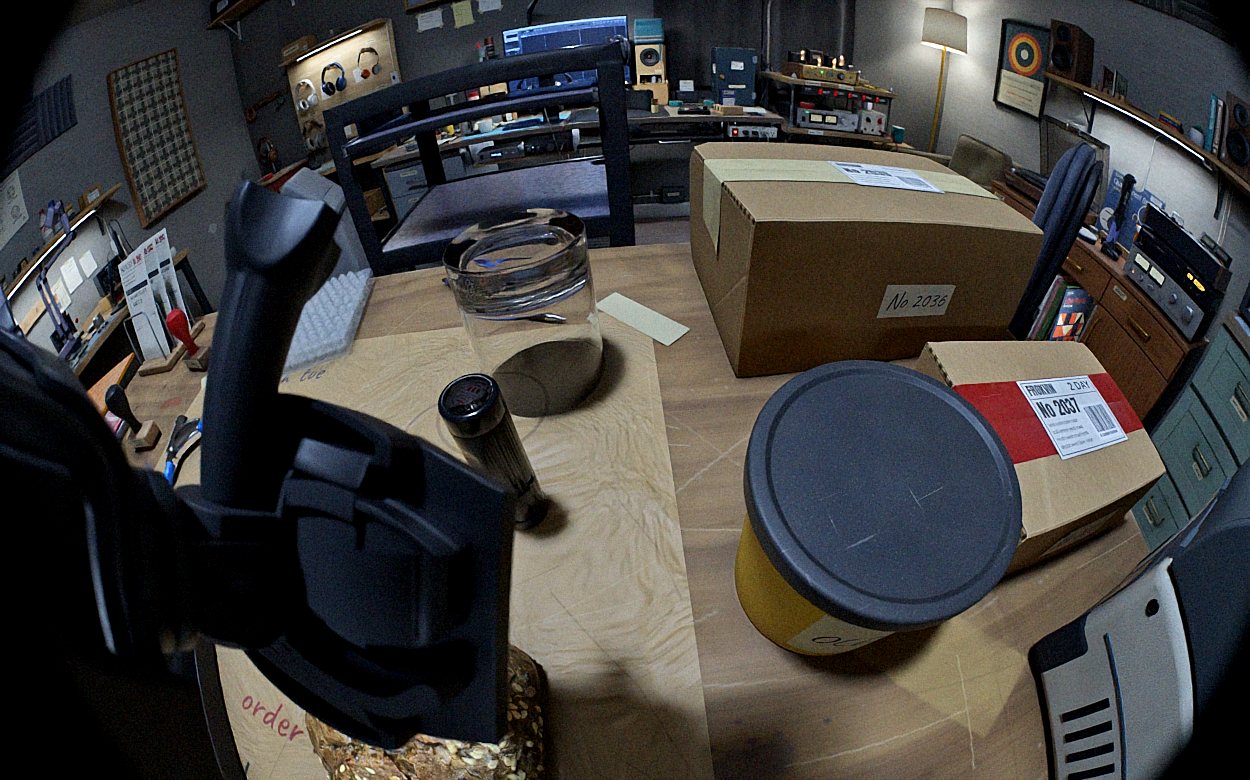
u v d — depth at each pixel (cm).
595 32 162.0
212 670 8.9
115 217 79.9
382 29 158.6
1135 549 10.9
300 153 198.5
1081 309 112.1
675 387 25.4
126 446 20.0
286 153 195.7
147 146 89.2
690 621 15.0
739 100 181.1
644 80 193.4
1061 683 7.1
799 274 21.0
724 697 12.4
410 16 159.5
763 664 13.3
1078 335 119.4
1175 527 40.6
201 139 134.6
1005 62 133.0
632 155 230.1
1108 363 85.7
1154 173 64.1
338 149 69.8
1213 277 34.2
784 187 22.2
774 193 21.4
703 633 14.6
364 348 30.0
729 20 176.2
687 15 171.0
